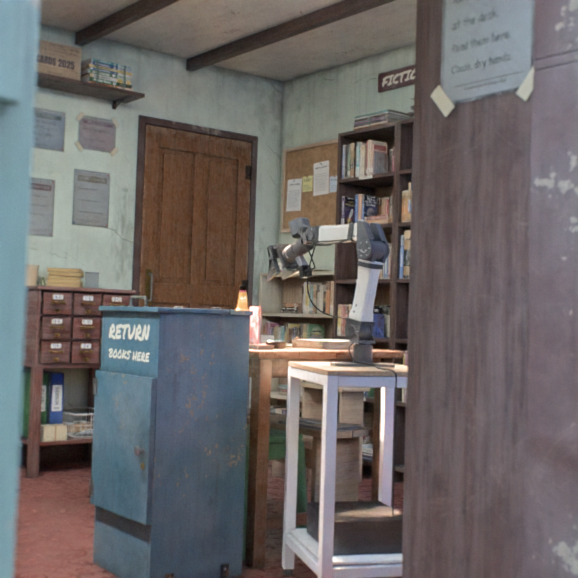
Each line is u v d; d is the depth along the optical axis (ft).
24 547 10.692
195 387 9.521
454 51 5.135
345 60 18.349
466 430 4.934
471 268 4.967
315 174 19.085
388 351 11.302
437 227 5.176
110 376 9.886
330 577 8.583
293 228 10.233
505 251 4.794
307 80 19.547
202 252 18.805
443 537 5.020
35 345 15.142
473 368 4.919
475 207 4.968
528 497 4.269
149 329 9.411
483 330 4.880
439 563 5.032
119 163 17.628
